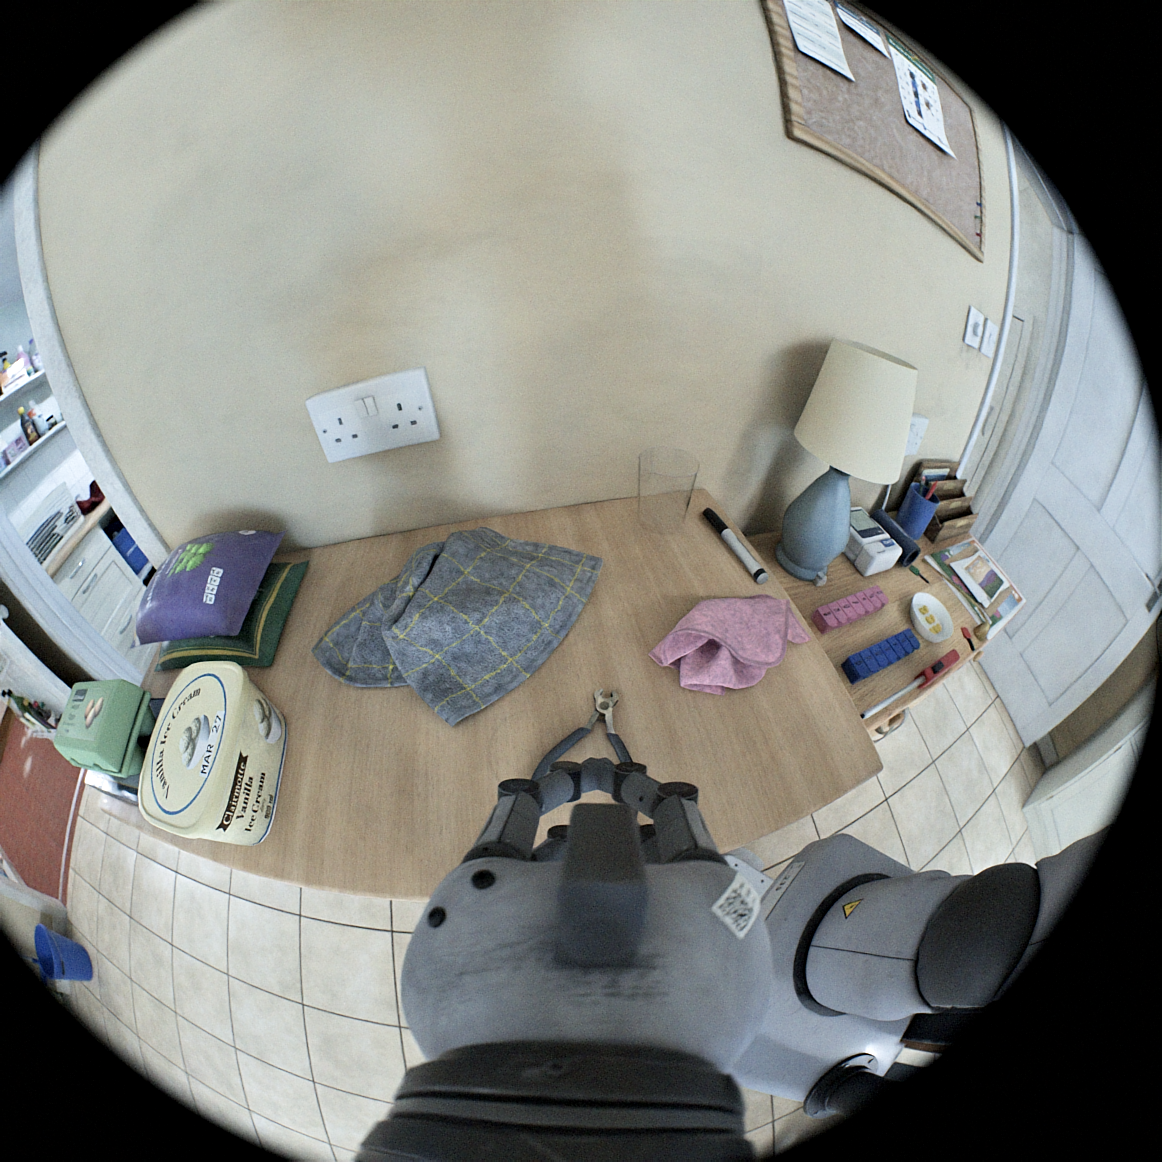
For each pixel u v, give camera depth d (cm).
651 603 37.7
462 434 43.3
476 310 33.5
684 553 42.6
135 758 19.8
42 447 78.4
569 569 41.4
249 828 19.8
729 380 41.0
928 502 45.3
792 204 23.9
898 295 29.3
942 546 48.8
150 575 163.0
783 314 34.4
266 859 20.1
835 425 32.9
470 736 29.2
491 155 22.1
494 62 13.9
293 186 20.1
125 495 36.6
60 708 57.1
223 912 60.2
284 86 10.7
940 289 26.0
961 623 35.6
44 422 70.9
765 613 31.8
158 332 25.4
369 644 35.5
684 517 47.6
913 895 9.9
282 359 32.9
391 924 69.1
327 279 28.3
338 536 51.0
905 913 9.1
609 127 20.1
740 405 43.5
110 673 78.5
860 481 54.8
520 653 33.9
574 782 15.0
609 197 25.8
